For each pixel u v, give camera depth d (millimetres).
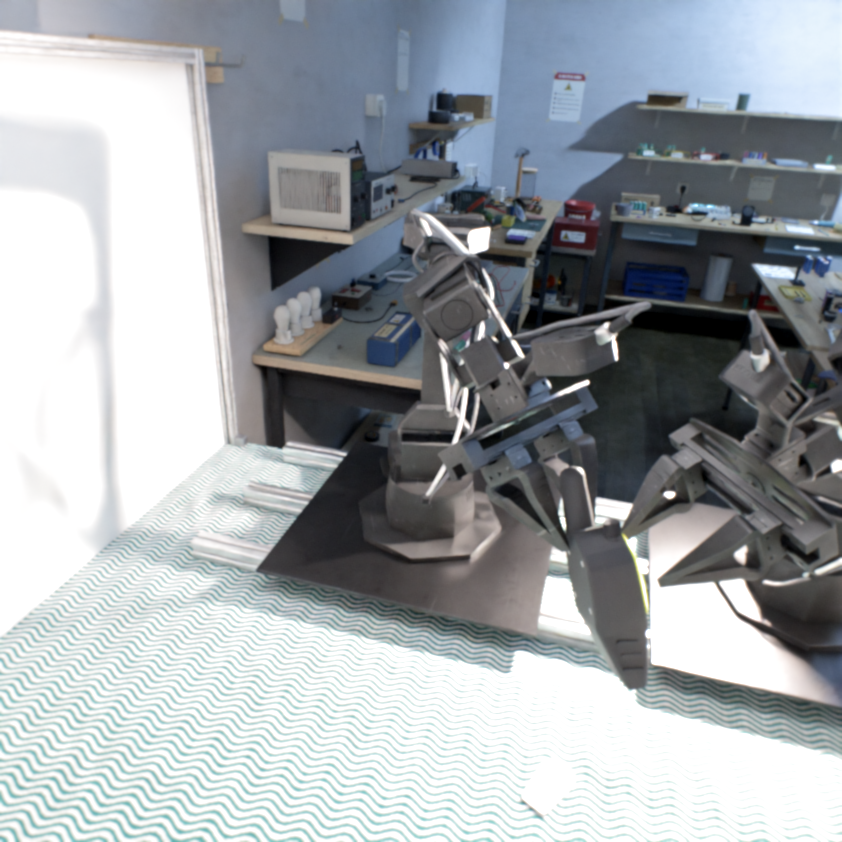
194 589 913
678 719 761
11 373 772
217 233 1095
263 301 1863
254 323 1833
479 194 3619
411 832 633
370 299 2307
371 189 1736
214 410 1213
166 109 954
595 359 459
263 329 1889
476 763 701
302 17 1813
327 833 629
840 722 768
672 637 825
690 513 1069
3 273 740
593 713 763
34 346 798
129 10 1200
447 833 634
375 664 812
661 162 4620
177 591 908
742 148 4458
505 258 2965
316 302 2017
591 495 543
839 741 745
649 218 4294
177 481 1136
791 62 4189
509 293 2482
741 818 661
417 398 1829
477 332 598
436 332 558
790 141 4370
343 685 782
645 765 708
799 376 2986
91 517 944
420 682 791
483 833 636
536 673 811
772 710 779
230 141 1578
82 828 623
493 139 4813
